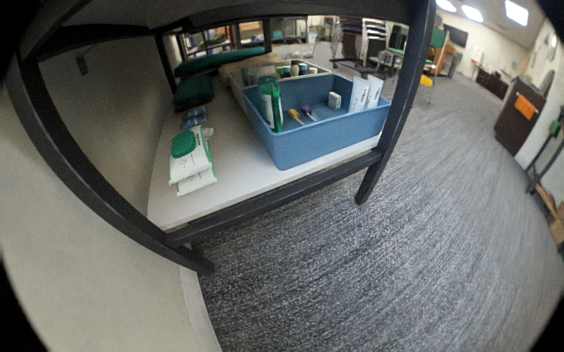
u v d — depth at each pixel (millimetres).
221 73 749
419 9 169
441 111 1283
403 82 297
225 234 597
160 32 556
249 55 934
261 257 540
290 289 464
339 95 569
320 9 301
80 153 117
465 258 424
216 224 319
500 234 425
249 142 461
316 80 533
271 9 290
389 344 298
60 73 87
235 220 336
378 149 453
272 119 442
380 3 170
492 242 419
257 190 355
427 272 436
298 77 520
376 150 449
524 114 540
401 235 553
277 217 644
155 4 84
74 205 131
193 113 576
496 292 254
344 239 570
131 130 392
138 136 434
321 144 373
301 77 527
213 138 485
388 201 662
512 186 597
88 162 133
